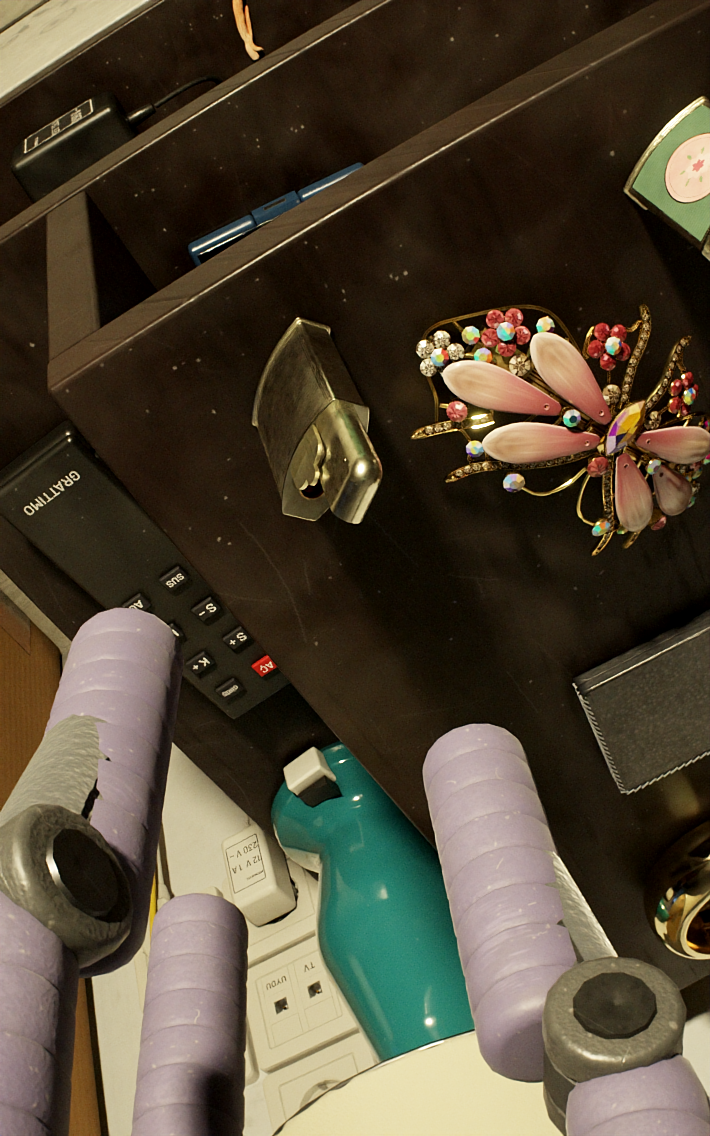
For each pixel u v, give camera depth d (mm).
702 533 383
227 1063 138
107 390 303
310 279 297
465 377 307
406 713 401
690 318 331
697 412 336
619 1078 100
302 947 797
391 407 326
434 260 302
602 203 303
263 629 364
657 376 341
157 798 114
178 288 301
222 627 517
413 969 510
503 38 406
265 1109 734
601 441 321
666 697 416
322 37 393
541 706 416
